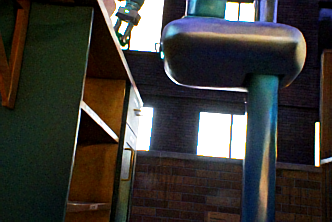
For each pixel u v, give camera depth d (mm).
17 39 1130
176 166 4063
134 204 3997
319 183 4004
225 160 4038
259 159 1439
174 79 1700
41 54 1171
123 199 2037
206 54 1390
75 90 1148
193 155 4054
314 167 4009
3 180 1102
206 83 1679
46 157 1111
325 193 3872
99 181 1801
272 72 1468
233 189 4011
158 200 4000
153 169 4059
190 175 4041
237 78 1566
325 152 3944
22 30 1147
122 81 1891
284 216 3948
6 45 1179
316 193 3986
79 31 1183
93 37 1426
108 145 1832
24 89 1151
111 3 1510
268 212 1404
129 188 2226
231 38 1354
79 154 1827
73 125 1128
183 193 4012
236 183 4017
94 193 1791
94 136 1707
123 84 1888
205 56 1400
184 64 1483
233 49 1366
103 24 1312
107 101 1873
